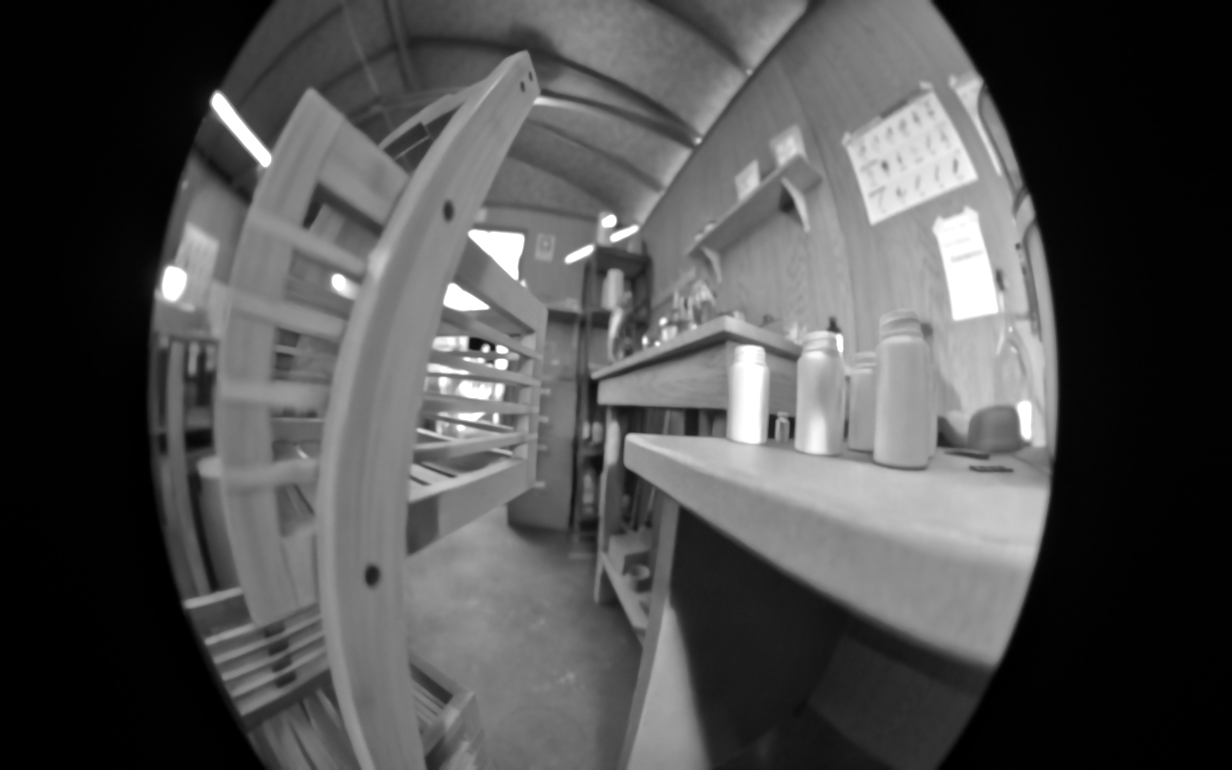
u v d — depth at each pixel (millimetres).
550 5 788
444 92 995
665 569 243
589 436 2296
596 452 1902
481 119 103
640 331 2289
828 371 160
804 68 473
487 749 127
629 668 711
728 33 694
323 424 195
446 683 131
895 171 282
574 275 2297
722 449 194
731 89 1000
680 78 1086
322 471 55
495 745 356
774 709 303
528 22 904
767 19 505
